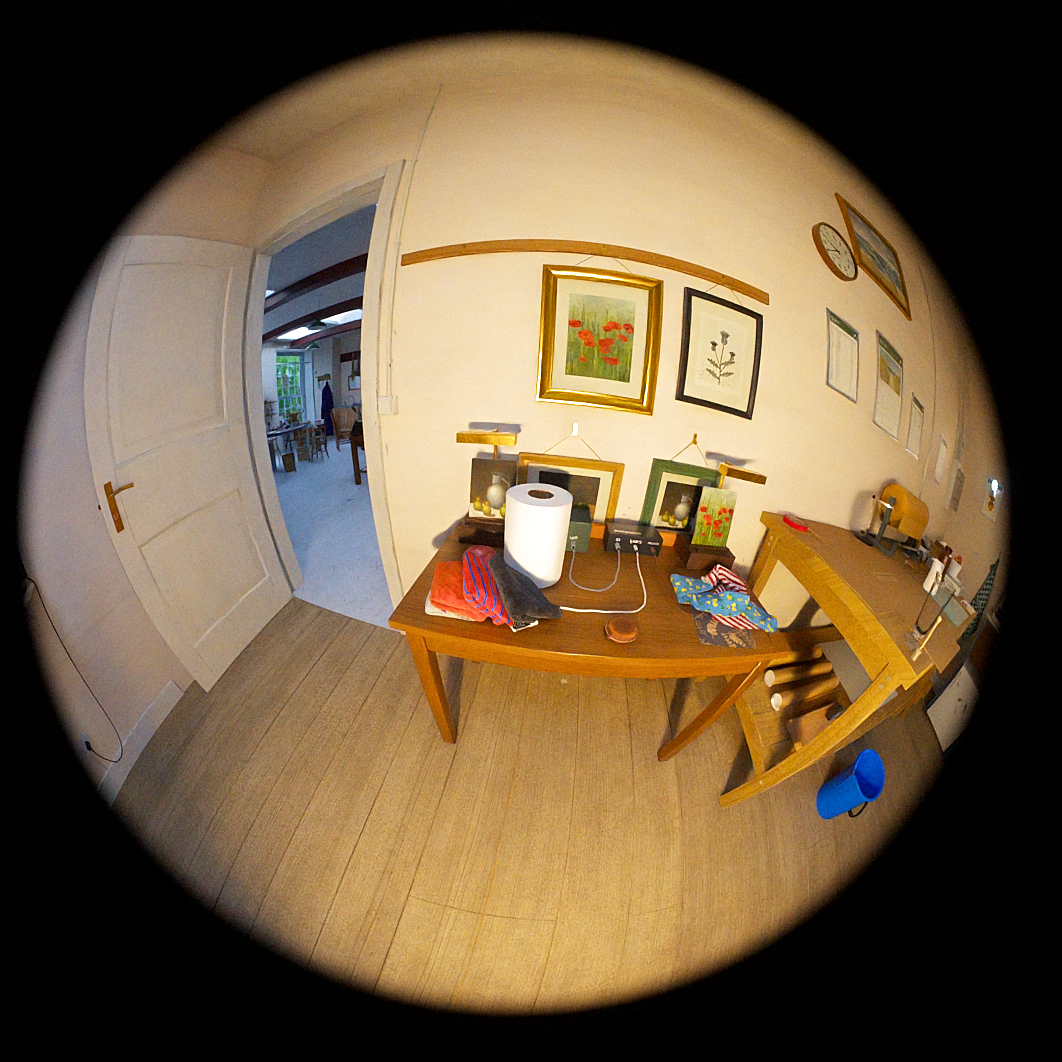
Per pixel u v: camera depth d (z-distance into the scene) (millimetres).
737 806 467
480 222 542
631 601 613
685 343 606
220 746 491
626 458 817
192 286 338
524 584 561
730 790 545
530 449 856
